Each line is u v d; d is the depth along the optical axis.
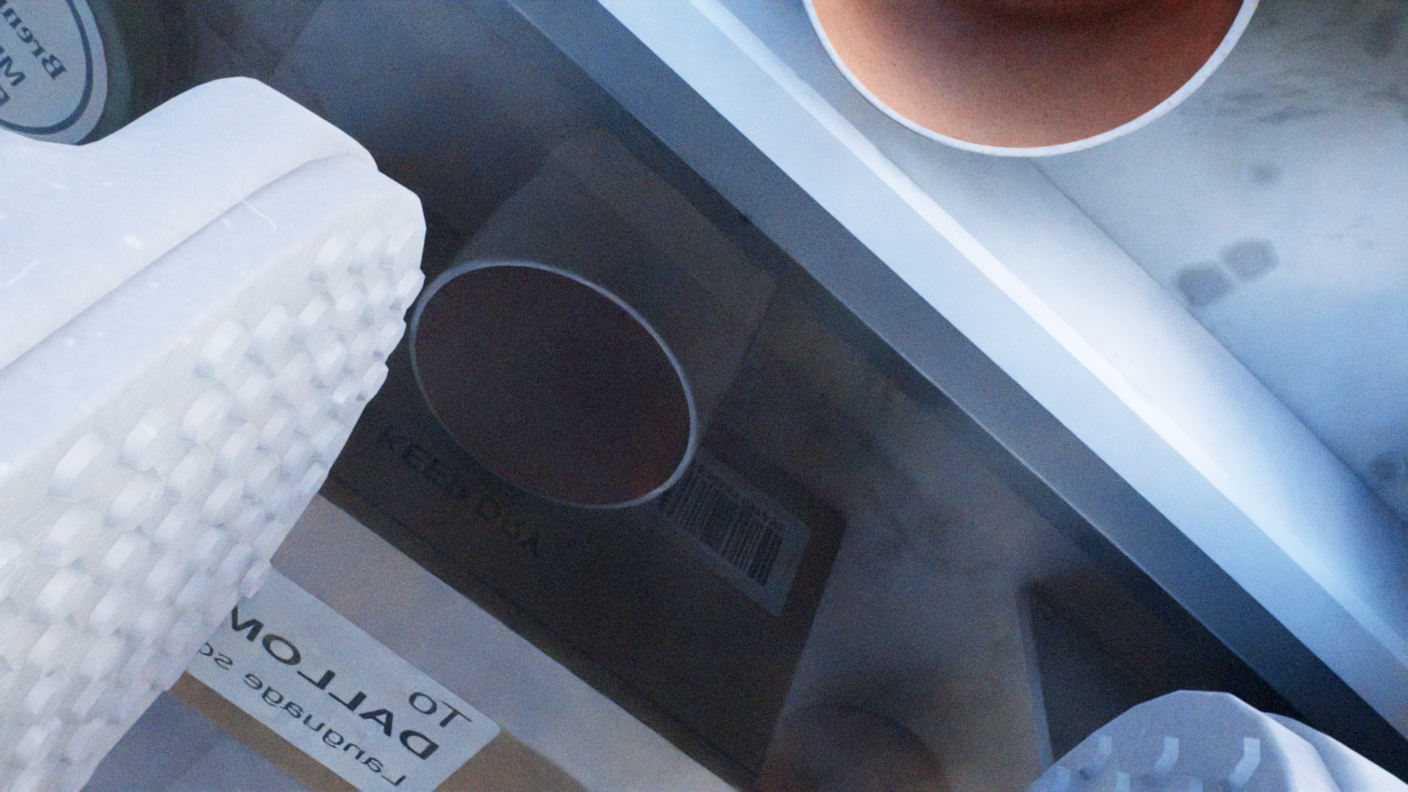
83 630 0.057
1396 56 0.274
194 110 0.057
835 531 1.568
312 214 0.056
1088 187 0.318
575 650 1.409
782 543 1.614
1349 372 0.323
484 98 1.360
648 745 1.402
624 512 1.556
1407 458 0.332
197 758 1.114
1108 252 0.316
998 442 0.306
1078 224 0.314
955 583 1.549
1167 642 0.326
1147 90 0.229
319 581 1.270
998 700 1.515
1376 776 0.060
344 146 0.063
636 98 0.284
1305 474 0.318
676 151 0.289
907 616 1.614
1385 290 0.307
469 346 1.547
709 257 0.303
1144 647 0.330
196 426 0.054
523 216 1.439
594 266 1.447
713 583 1.583
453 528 1.397
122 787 1.066
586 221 1.412
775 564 1.642
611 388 1.554
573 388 1.577
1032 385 0.293
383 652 1.272
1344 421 0.332
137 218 0.050
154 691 0.076
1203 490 0.294
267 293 0.054
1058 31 0.277
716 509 1.619
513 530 1.443
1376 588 0.309
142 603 0.063
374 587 1.303
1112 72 0.248
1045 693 1.449
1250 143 0.297
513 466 1.491
